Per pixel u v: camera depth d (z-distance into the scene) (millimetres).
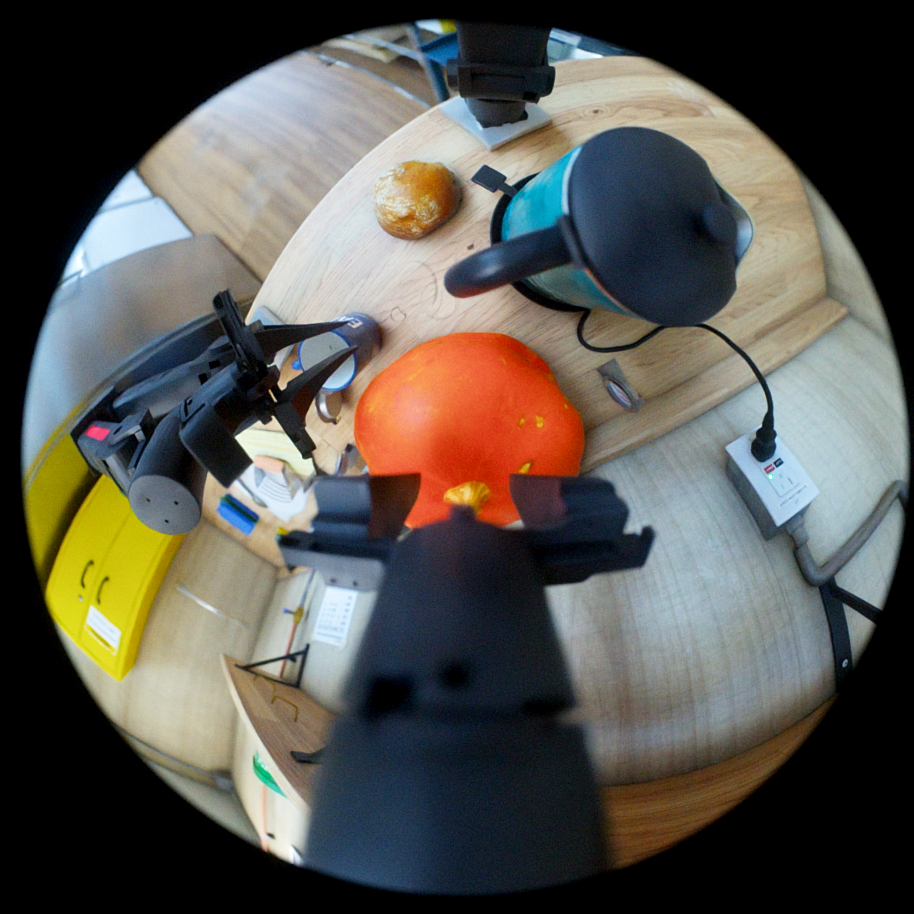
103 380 207
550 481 113
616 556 91
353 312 295
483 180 158
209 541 845
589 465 369
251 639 787
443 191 165
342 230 219
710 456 246
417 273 265
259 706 189
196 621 597
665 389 337
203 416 89
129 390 145
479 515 255
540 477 124
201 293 568
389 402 187
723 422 251
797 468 114
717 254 61
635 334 288
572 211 73
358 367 268
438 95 199
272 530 794
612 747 115
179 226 424
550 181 78
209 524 879
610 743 120
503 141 132
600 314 279
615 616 223
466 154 154
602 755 113
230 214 567
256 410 156
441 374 177
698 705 95
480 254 104
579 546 100
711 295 78
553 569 92
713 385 273
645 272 82
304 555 92
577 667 208
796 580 88
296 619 597
